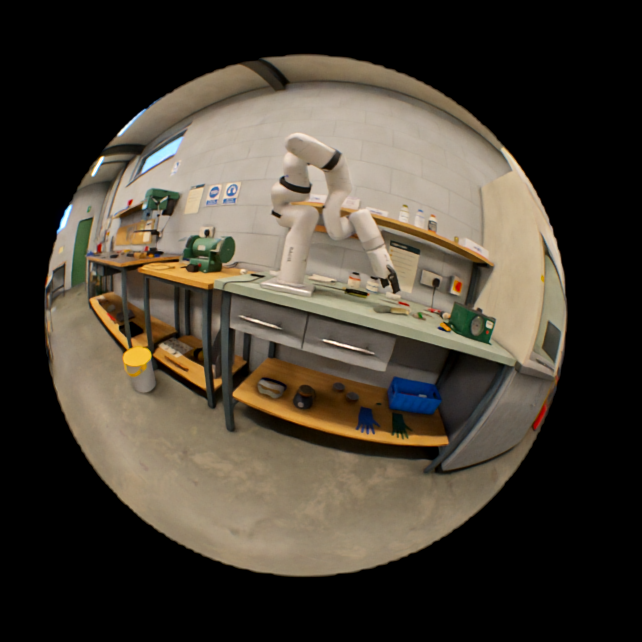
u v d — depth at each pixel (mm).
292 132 1054
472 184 785
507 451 490
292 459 923
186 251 1094
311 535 409
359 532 409
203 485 582
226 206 1355
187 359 1352
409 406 1075
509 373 495
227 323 805
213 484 615
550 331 438
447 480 630
